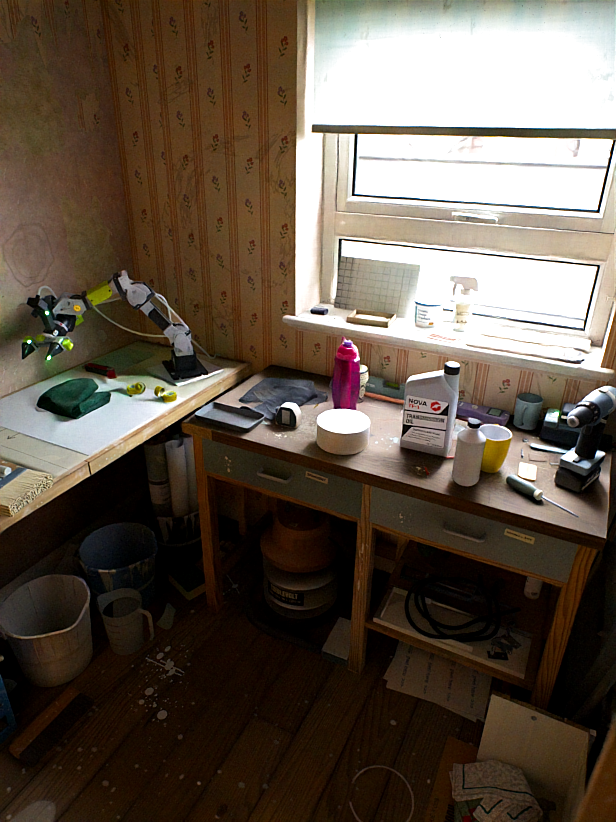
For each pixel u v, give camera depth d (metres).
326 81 1.754
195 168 1.993
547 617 1.981
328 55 1.722
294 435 1.670
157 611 2.106
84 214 2.037
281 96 1.757
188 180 2.025
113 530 2.169
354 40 1.674
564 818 1.441
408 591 1.822
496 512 1.369
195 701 1.780
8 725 1.658
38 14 1.727
